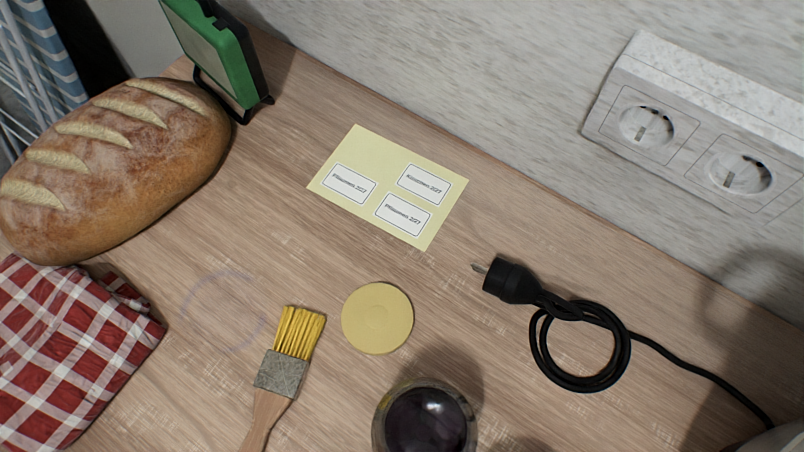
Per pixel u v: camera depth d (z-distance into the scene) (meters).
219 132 0.560
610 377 0.477
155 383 0.483
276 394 0.465
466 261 0.534
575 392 0.474
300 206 0.563
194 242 0.546
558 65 0.434
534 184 0.573
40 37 0.887
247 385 0.482
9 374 0.435
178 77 0.644
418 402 0.439
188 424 0.467
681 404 0.471
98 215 0.490
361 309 0.502
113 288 0.513
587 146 0.489
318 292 0.521
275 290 0.522
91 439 0.461
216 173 0.582
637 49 0.354
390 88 0.612
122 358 0.467
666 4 0.338
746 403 0.459
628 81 0.353
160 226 0.554
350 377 0.484
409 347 0.496
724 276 0.513
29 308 0.483
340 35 0.588
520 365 0.488
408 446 0.415
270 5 0.626
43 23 0.861
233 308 0.514
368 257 0.537
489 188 0.571
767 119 0.328
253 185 0.575
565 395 0.476
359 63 0.610
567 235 0.546
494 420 0.467
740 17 0.316
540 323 0.505
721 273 0.512
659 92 0.345
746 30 0.319
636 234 0.547
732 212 0.387
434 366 0.488
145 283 0.526
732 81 0.342
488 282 0.493
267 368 0.475
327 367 0.489
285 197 0.568
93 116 0.505
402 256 0.537
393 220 0.553
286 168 0.584
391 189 0.570
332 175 0.578
